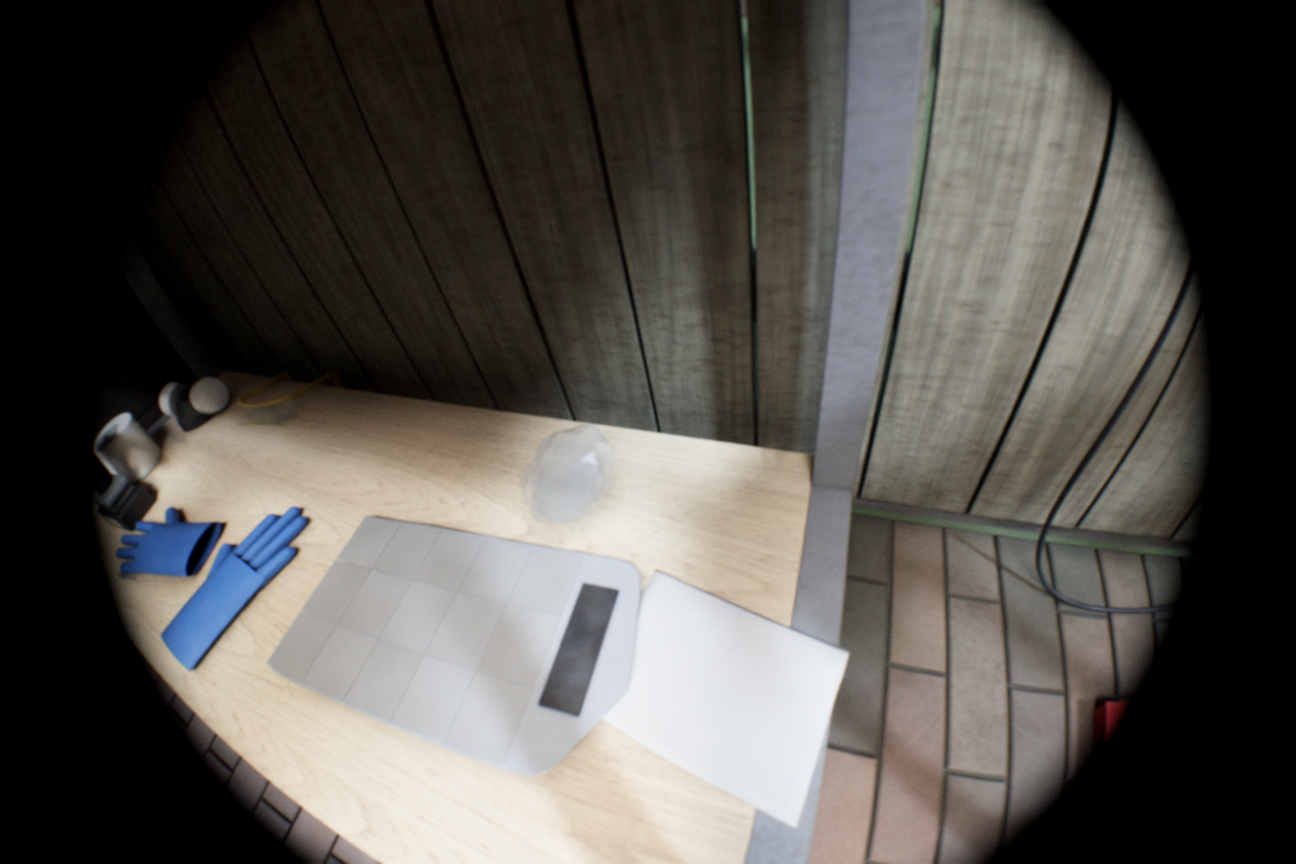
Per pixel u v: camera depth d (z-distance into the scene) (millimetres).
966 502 619
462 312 687
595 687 421
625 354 642
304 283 766
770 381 592
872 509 721
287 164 600
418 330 752
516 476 640
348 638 487
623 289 571
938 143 364
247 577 552
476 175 525
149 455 785
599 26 386
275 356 979
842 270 375
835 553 493
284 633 517
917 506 685
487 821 364
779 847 325
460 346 745
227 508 684
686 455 619
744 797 352
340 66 480
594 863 334
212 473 752
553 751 387
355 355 871
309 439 772
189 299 950
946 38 313
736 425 665
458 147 508
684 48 379
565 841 348
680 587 492
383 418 779
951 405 528
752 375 598
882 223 340
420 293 691
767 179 433
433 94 472
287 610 539
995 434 533
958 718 488
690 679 426
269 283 801
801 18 338
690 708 408
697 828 343
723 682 419
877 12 255
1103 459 501
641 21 374
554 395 749
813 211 439
